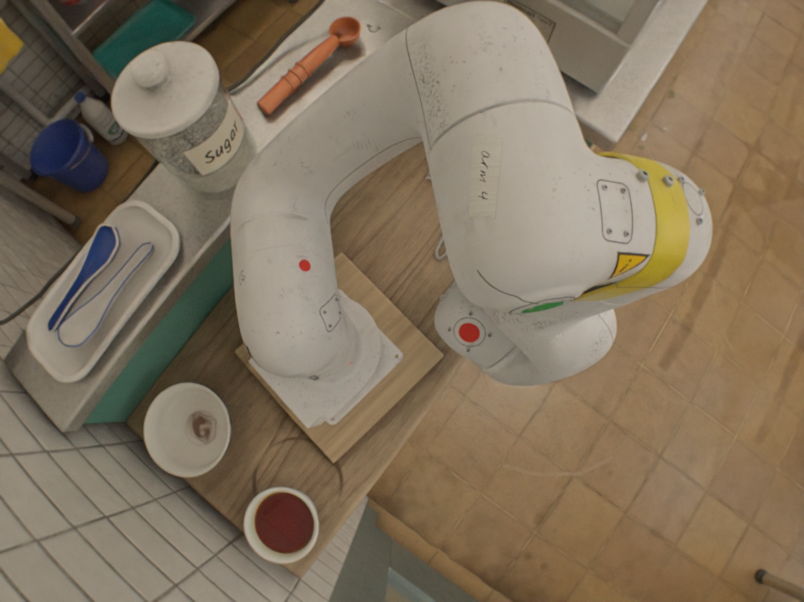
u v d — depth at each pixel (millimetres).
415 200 648
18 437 393
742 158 1492
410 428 574
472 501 1234
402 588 967
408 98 236
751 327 1345
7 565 258
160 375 593
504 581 1179
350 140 284
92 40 1408
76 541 336
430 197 649
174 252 469
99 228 459
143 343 513
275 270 312
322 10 564
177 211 496
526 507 1229
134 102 363
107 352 458
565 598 1165
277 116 524
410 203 647
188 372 591
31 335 448
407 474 1253
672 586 1163
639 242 196
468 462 1260
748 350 1327
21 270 789
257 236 319
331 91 266
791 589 1013
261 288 310
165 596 359
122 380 517
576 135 198
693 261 219
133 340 466
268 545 499
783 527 1191
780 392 1293
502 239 184
